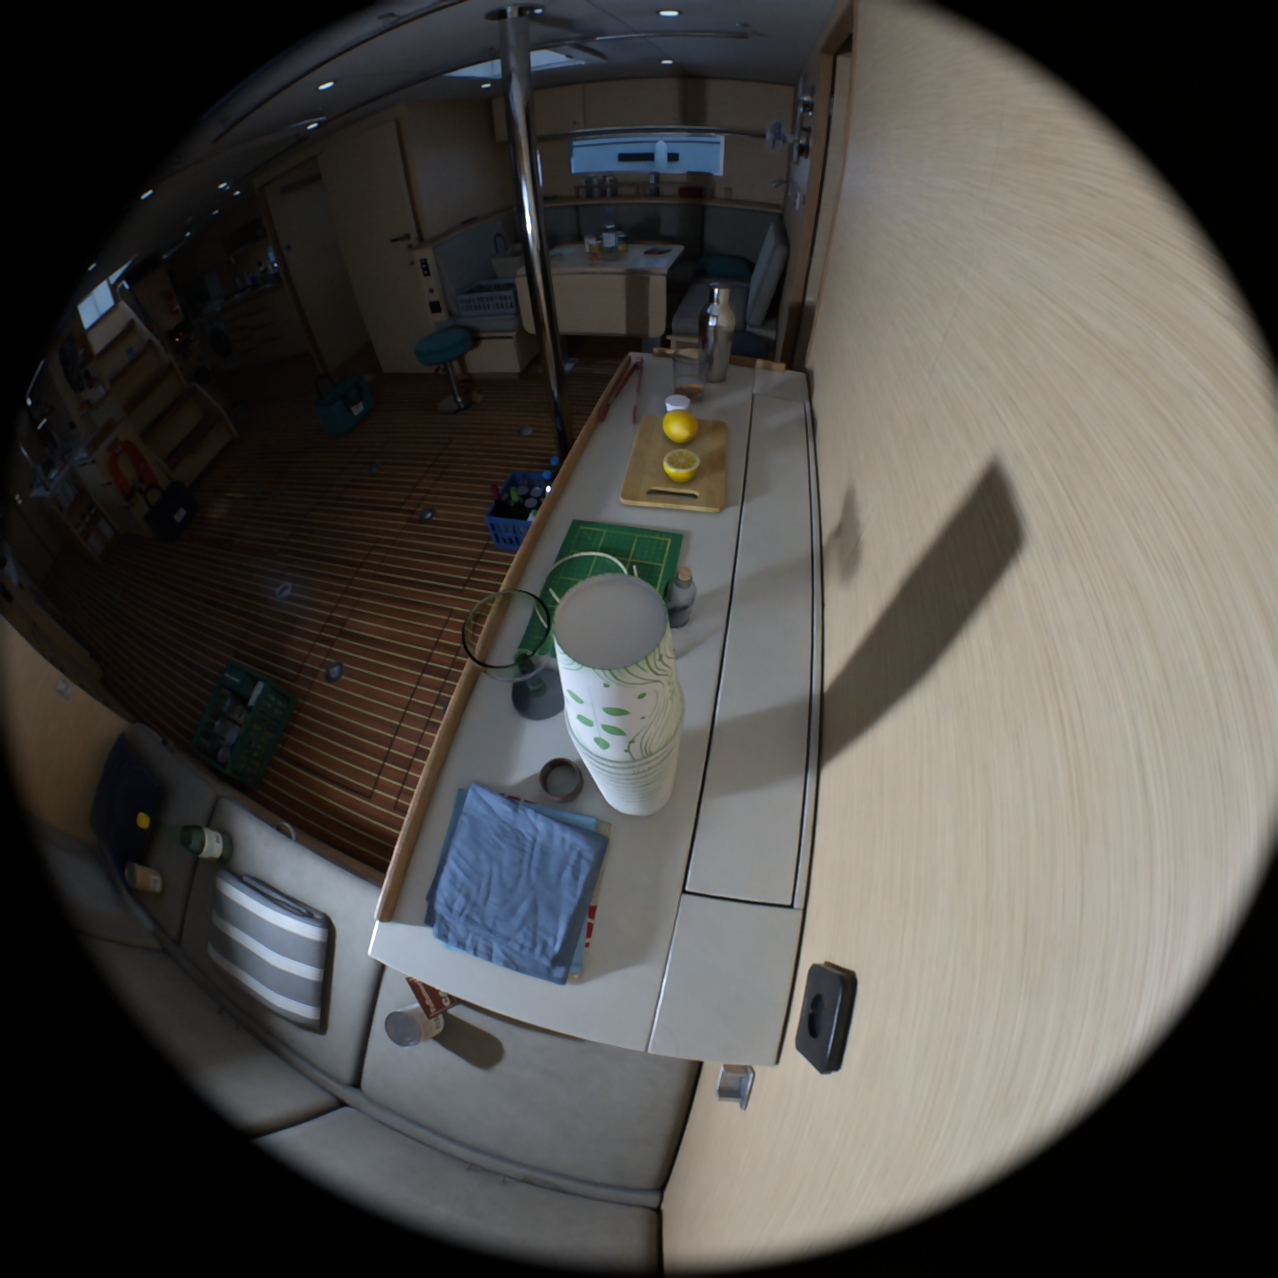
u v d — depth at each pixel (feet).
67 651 3.840
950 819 0.698
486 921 1.256
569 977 1.193
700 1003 1.144
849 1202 0.293
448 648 5.332
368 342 11.498
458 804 1.508
